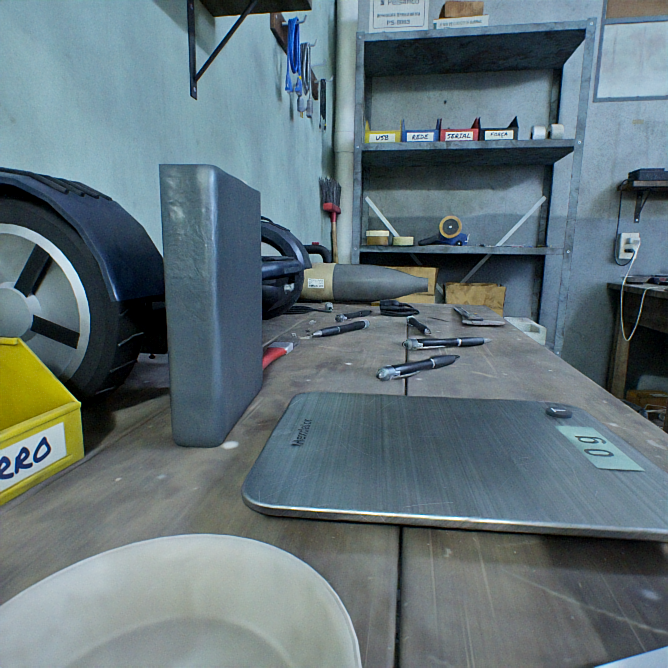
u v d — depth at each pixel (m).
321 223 2.049
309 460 0.247
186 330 0.287
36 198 0.314
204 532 0.212
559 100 2.079
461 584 0.182
